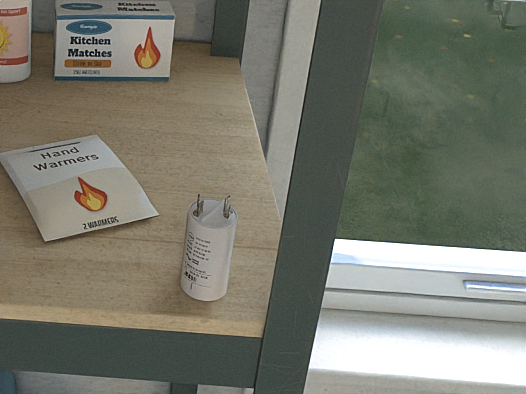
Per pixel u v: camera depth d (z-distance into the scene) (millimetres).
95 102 864
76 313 611
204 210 609
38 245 668
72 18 871
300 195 554
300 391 625
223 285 619
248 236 688
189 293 623
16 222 691
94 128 821
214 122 840
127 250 667
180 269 650
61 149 763
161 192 735
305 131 534
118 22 876
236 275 647
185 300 621
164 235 685
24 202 715
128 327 614
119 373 631
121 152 787
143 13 876
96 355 625
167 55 896
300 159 542
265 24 992
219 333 611
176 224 698
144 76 904
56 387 1251
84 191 706
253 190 743
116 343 619
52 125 822
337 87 519
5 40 865
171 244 675
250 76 1021
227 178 757
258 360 619
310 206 557
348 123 529
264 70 1017
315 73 516
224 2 937
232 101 877
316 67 515
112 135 811
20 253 659
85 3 890
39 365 632
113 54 891
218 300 623
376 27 502
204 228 595
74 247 667
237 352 617
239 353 617
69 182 716
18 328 618
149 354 622
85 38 881
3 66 879
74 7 881
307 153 540
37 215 685
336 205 555
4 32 861
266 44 1002
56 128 818
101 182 717
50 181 716
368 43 506
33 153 757
